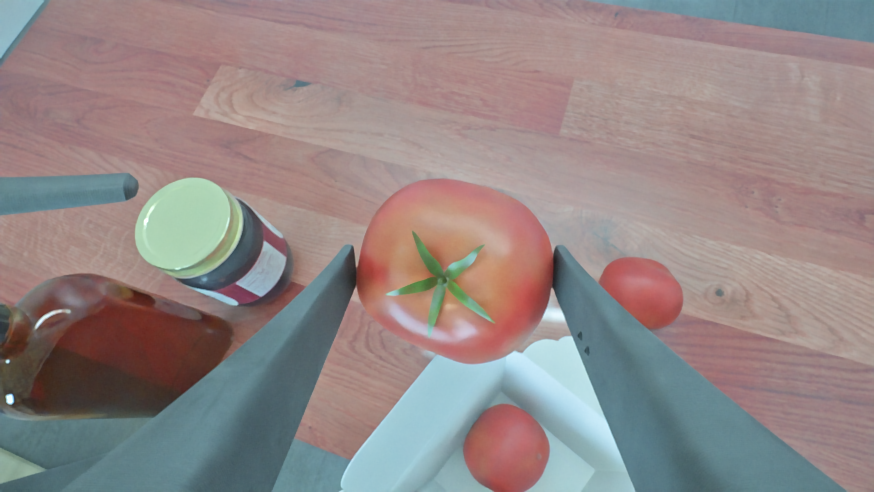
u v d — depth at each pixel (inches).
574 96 18.81
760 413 14.14
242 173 19.31
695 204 16.67
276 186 18.91
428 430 10.82
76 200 3.42
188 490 2.28
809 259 15.56
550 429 14.40
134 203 19.40
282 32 21.83
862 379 14.15
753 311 15.19
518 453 12.39
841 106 17.35
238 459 2.70
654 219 16.64
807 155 16.84
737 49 18.72
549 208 17.24
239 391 2.96
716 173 16.99
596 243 16.57
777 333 14.87
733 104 17.88
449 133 18.86
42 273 18.72
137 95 21.47
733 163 17.05
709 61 18.67
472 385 11.74
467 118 19.02
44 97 22.09
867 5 18.81
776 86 17.95
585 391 11.67
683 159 17.32
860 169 16.44
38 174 20.51
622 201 17.02
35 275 18.72
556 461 14.29
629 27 19.69
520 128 18.57
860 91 17.48
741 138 17.36
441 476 14.50
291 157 19.32
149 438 2.55
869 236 15.60
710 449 2.44
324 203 18.38
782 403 14.17
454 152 18.53
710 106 17.96
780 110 17.57
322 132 19.58
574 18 20.19
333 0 22.18
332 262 5.20
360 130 19.40
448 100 19.43
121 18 23.39
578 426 12.71
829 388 14.17
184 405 2.82
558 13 20.38
